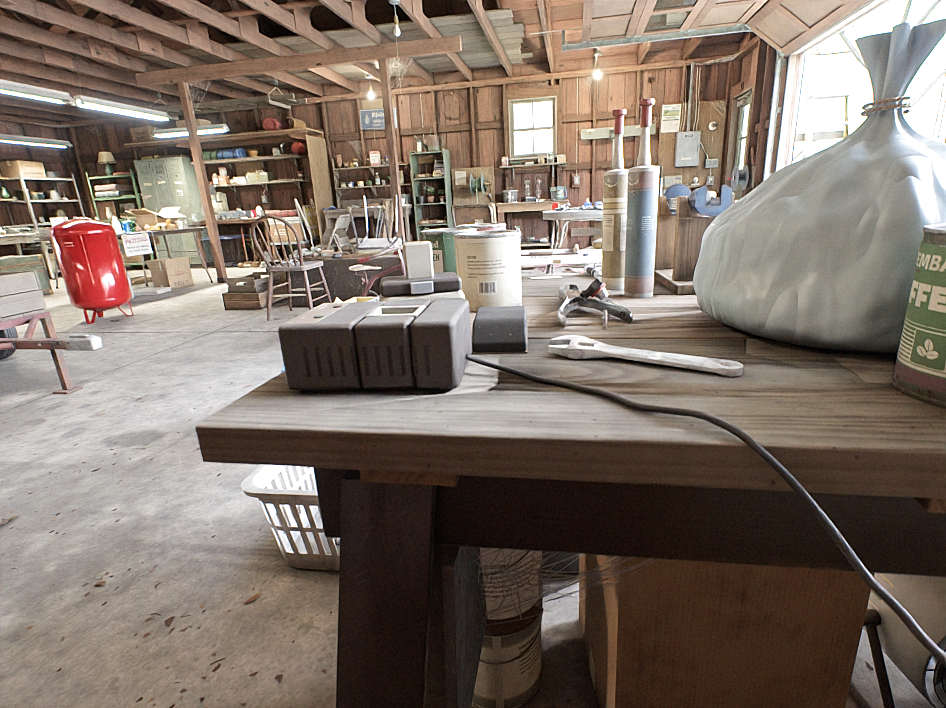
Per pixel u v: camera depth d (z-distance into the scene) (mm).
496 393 482
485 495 470
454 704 490
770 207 563
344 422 436
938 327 395
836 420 390
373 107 8037
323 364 491
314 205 8430
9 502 1712
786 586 720
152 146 8655
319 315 512
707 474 375
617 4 4390
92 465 1939
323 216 8195
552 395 470
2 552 1452
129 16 4562
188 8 4449
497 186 8070
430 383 485
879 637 870
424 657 477
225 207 8785
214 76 6040
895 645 830
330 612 1172
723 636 748
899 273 481
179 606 1215
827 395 436
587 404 445
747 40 6617
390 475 441
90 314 5075
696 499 437
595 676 943
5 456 2055
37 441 2180
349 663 486
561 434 392
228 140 8444
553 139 7667
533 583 854
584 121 7562
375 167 8188
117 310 5214
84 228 4391
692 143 7192
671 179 7347
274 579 1286
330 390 514
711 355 556
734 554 447
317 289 4553
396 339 475
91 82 6796
